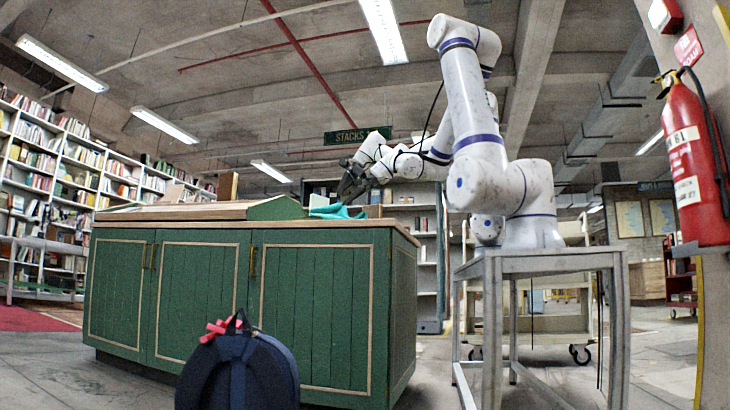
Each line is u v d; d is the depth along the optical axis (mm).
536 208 968
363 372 1244
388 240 1340
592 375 1760
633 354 2105
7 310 2304
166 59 4257
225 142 7142
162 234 1634
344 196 4775
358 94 4670
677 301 3445
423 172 1533
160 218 1669
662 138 4794
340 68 4621
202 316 1471
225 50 4168
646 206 6668
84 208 4589
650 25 963
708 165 638
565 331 2263
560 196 8979
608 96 3893
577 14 3284
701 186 645
